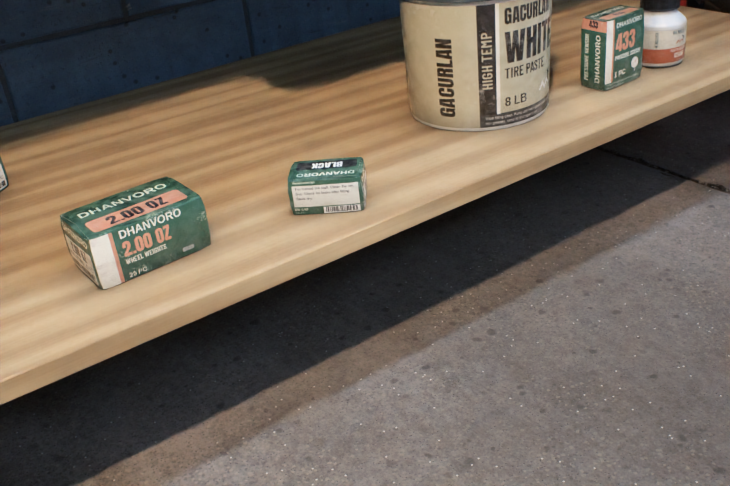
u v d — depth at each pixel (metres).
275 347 1.049
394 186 0.912
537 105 1.041
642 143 1.490
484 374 0.963
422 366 0.987
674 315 1.029
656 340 0.988
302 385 0.977
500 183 0.928
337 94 1.202
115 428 0.941
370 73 1.274
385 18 1.580
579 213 1.283
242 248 0.820
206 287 0.761
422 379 0.966
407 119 1.087
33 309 0.756
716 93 1.116
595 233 1.224
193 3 1.354
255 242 0.829
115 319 0.728
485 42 0.970
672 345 0.977
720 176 1.347
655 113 1.051
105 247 0.759
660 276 1.108
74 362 0.697
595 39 1.086
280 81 1.281
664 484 0.793
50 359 0.684
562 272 1.139
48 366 0.684
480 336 1.028
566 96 1.107
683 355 0.959
